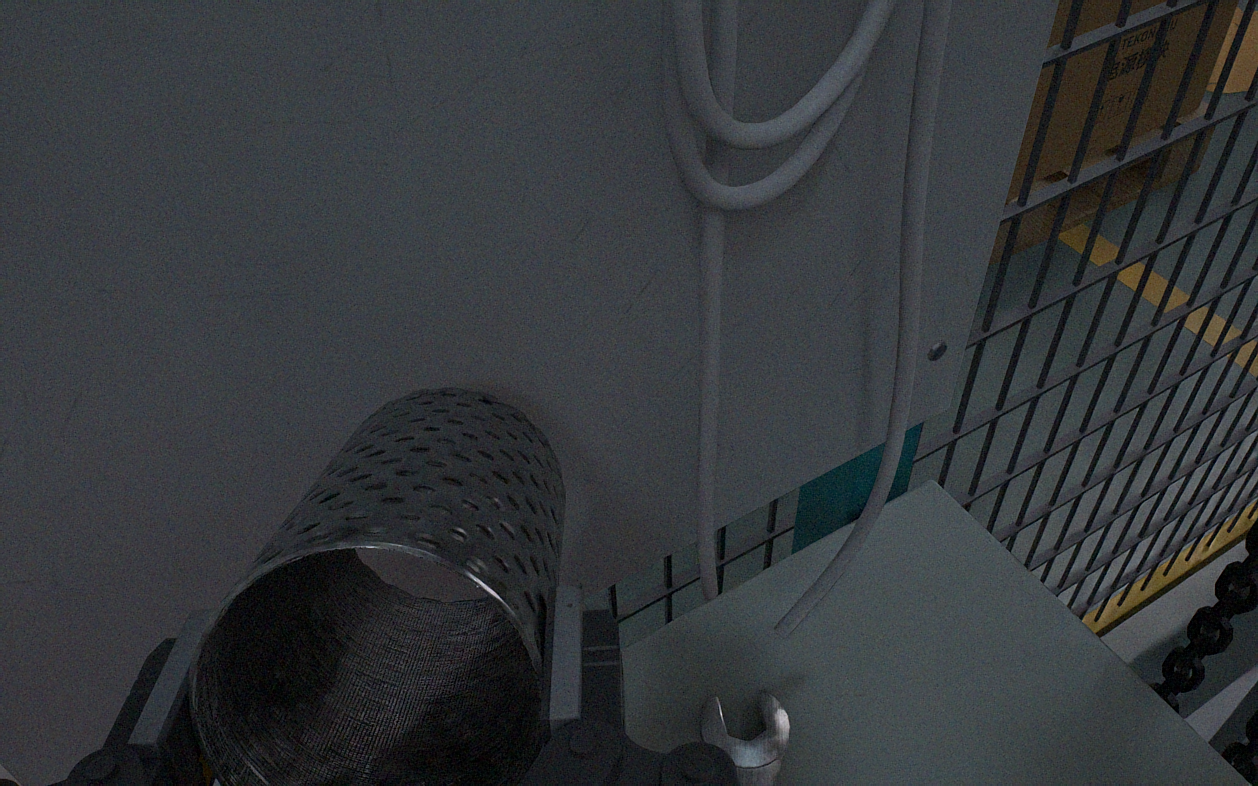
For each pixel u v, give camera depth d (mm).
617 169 305
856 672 472
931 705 460
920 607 493
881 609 494
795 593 501
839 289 400
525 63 268
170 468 288
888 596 498
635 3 274
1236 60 2461
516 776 204
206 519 307
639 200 317
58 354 250
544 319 328
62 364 252
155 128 229
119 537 294
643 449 398
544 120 281
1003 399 771
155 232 244
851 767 443
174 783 191
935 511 530
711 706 455
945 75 355
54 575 290
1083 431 889
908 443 537
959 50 351
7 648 297
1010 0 349
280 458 307
